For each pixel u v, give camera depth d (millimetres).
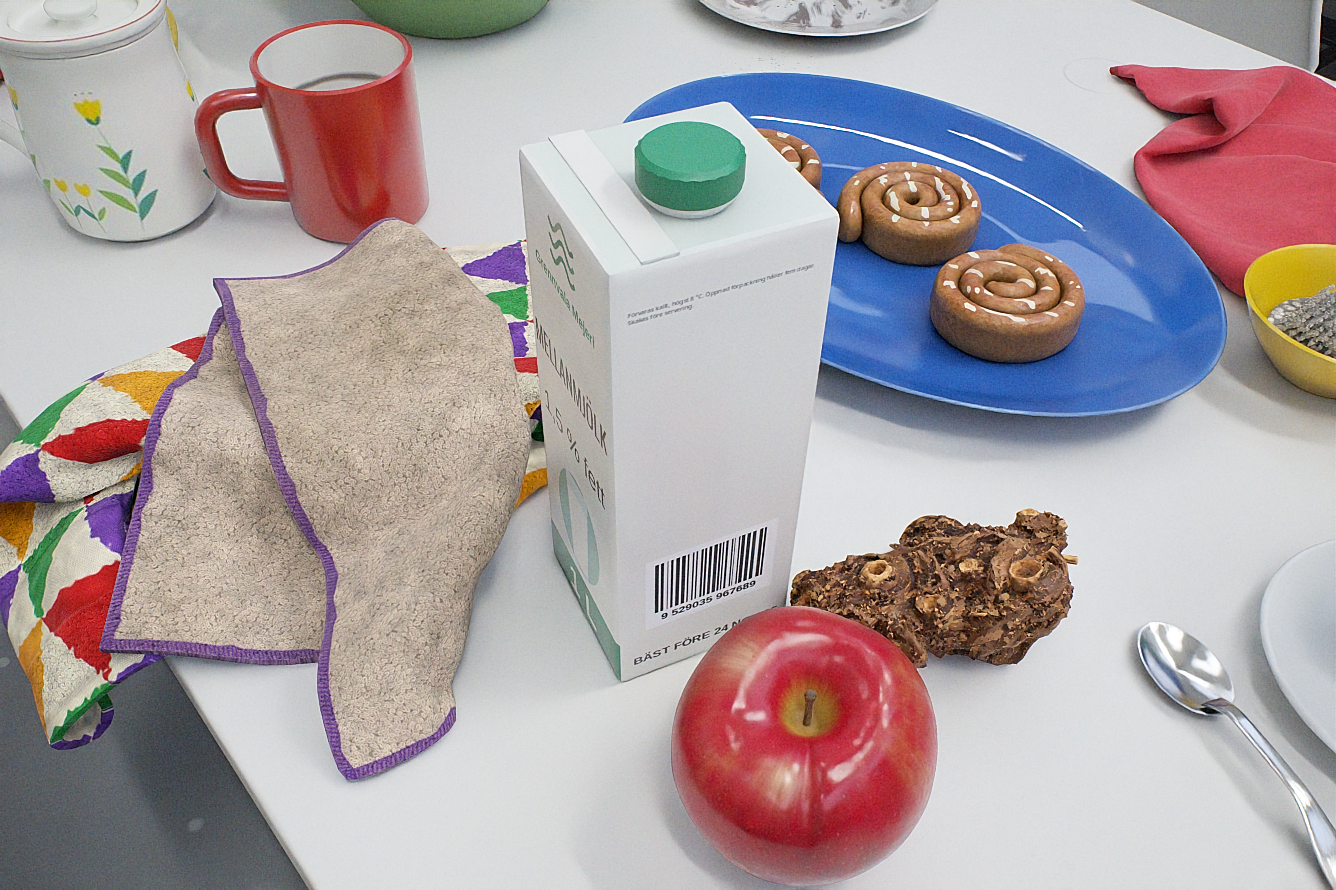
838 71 787
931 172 643
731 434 367
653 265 307
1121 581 477
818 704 362
